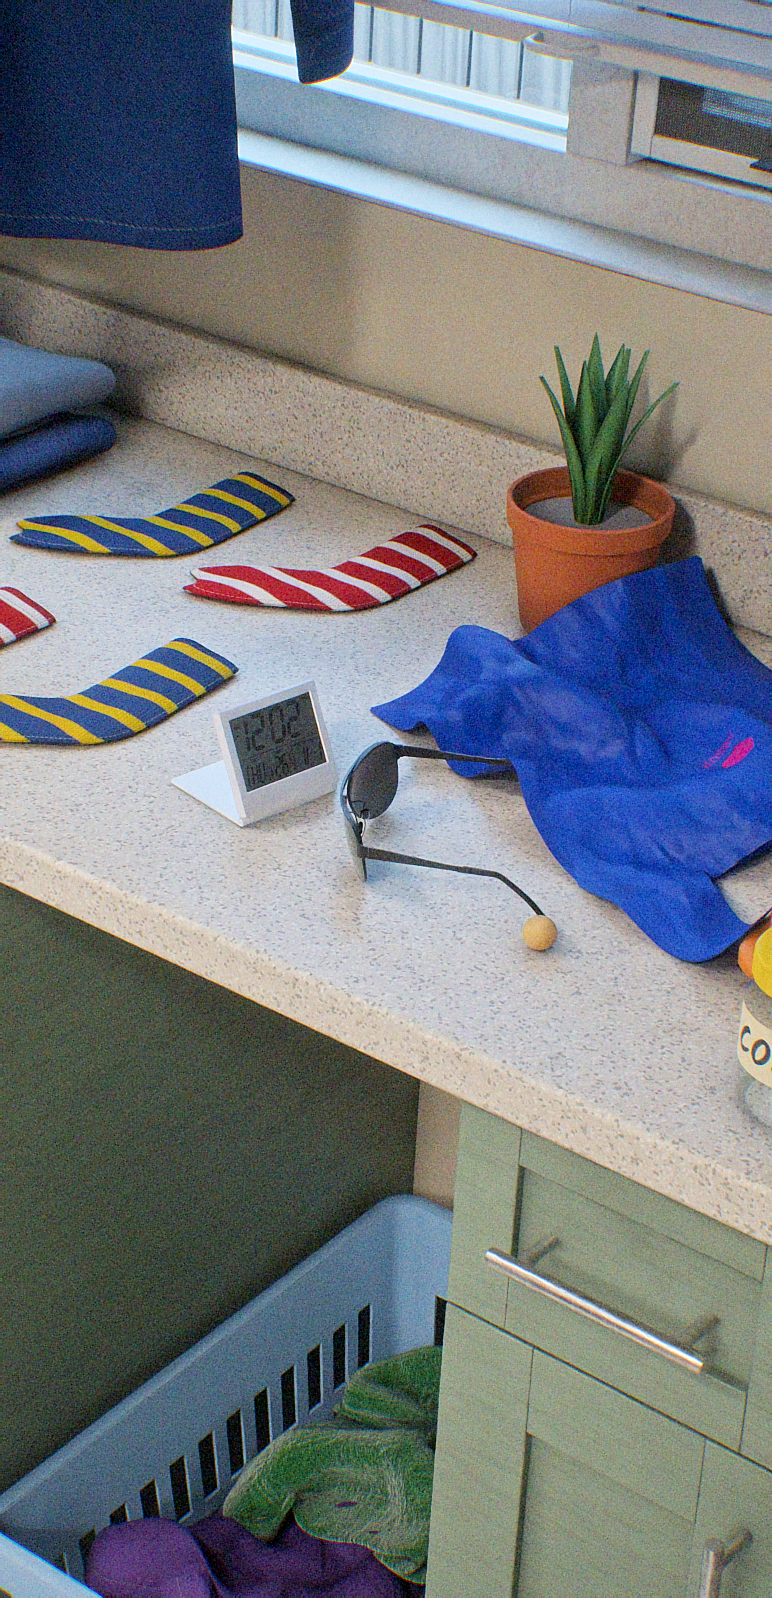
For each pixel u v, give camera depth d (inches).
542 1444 71.95
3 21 74.90
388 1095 102.24
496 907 72.14
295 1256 100.71
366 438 93.11
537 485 86.10
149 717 79.48
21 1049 83.50
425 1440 93.71
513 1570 73.95
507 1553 73.81
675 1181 64.07
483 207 89.79
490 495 90.85
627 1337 65.82
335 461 94.29
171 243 78.49
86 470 94.88
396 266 90.68
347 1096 99.88
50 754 77.94
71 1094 86.31
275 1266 99.81
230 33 77.52
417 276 90.32
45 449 92.54
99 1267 90.78
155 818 75.20
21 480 92.96
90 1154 88.22
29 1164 85.79
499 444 89.88
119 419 98.84
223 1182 95.12
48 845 73.74
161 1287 94.19
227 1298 97.89
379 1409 97.79
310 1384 104.79
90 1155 88.24
